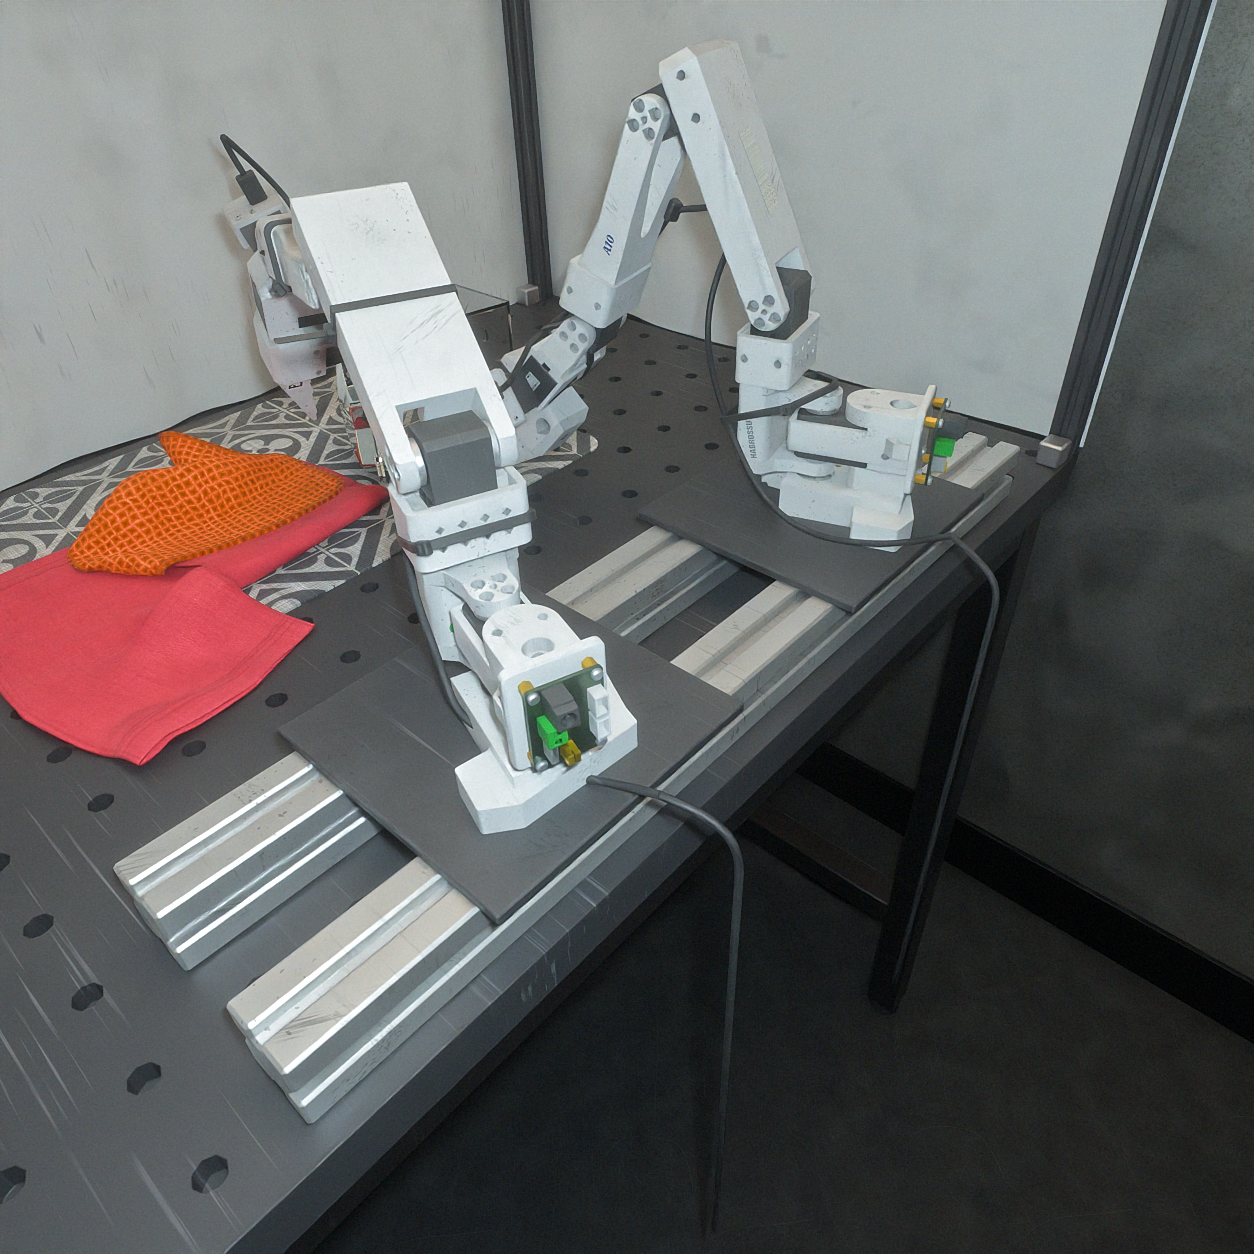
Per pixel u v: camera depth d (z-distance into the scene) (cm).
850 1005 122.6
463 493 38.6
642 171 49.7
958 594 67.7
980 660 55.0
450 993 37.4
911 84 69.0
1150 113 58.2
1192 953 116.9
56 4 64.2
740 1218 103.1
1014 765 123.4
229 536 64.5
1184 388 87.8
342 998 33.6
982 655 54.7
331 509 66.7
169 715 50.2
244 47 73.6
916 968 126.5
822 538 54.3
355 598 60.1
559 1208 104.4
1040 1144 108.3
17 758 49.4
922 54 67.5
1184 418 89.0
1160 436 91.3
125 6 66.6
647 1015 122.2
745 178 48.1
